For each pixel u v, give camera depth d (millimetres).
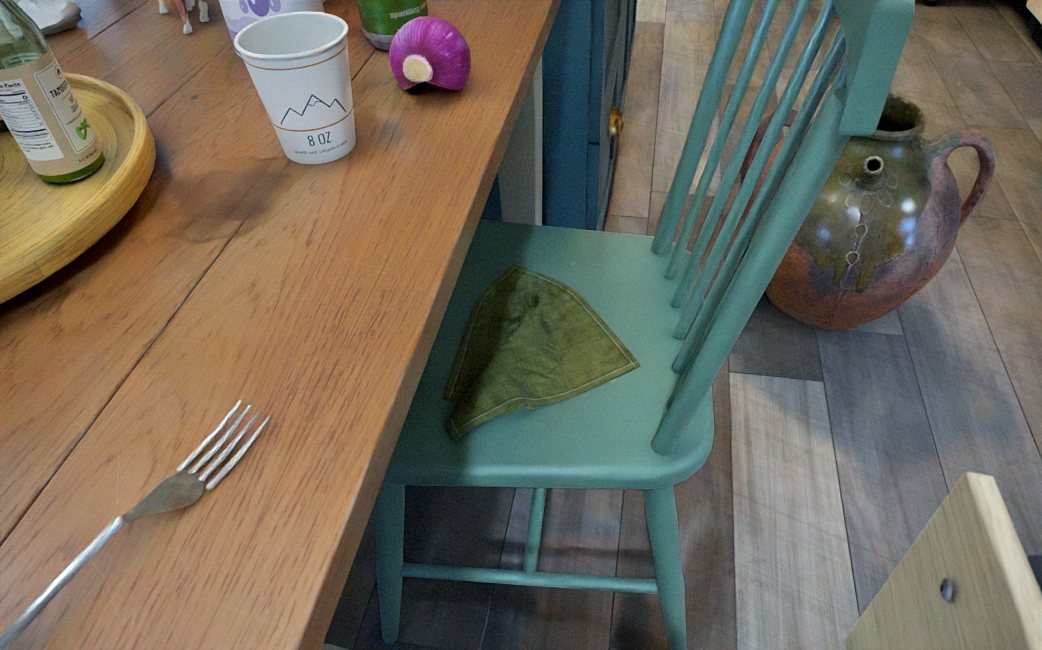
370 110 607
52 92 447
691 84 2229
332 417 370
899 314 1477
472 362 783
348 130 546
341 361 399
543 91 1103
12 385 389
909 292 1299
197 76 661
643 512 1155
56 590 290
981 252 1620
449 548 1114
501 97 620
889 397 1318
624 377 767
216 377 391
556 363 780
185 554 316
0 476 346
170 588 304
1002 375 1353
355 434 362
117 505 334
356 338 411
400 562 883
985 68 2302
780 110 603
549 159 1178
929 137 1988
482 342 805
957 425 1270
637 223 1712
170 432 364
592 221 1265
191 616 295
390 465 692
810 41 560
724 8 2679
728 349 567
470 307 848
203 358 402
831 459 1222
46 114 449
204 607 298
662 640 1007
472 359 787
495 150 566
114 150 515
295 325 420
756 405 1310
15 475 347
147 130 522
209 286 446
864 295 1280
